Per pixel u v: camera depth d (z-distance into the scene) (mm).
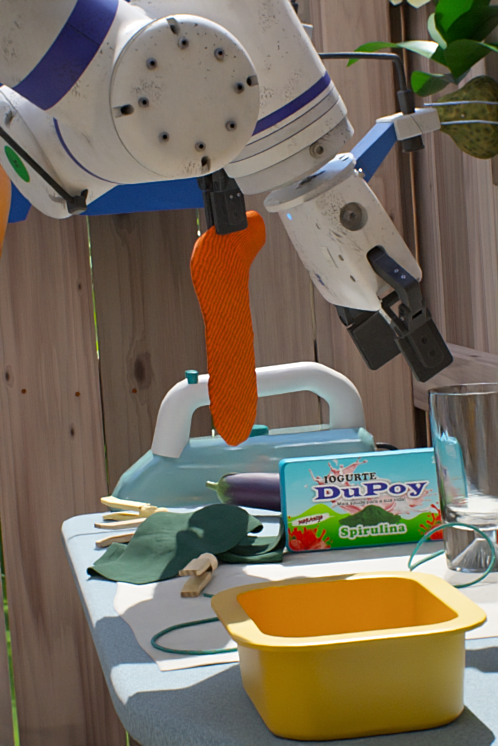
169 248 2587
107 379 2588
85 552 1752
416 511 1676
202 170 1228
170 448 2031
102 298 2579
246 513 1675
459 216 2400
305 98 1408
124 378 2591
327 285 1496
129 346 2589
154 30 1206
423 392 2500
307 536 1667
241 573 1599
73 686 2612
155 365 2596
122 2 1243
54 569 2597
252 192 1442
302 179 1436
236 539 1646
